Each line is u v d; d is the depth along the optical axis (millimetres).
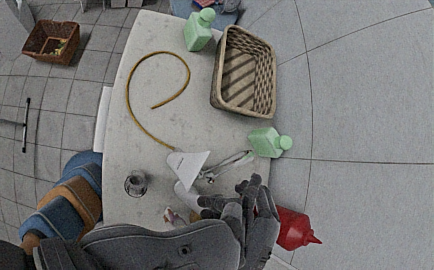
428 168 99
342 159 278
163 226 326
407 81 141
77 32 880
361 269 161
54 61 872
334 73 305
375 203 189
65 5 877
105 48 1143
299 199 365
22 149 749
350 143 265
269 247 185
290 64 439
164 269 61
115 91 296
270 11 524
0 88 590
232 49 418
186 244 76
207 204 170
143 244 64
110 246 55
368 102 229
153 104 331
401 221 127
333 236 253
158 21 335
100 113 331
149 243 66
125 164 301
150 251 63
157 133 333
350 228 223
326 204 293
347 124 275
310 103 372
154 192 324
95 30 1083
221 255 84
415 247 76
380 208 177
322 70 336
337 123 298
